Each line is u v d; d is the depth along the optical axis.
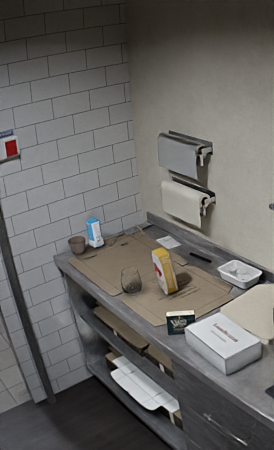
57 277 2.623
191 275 2.352
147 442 2.460
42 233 2.501
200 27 2.159
